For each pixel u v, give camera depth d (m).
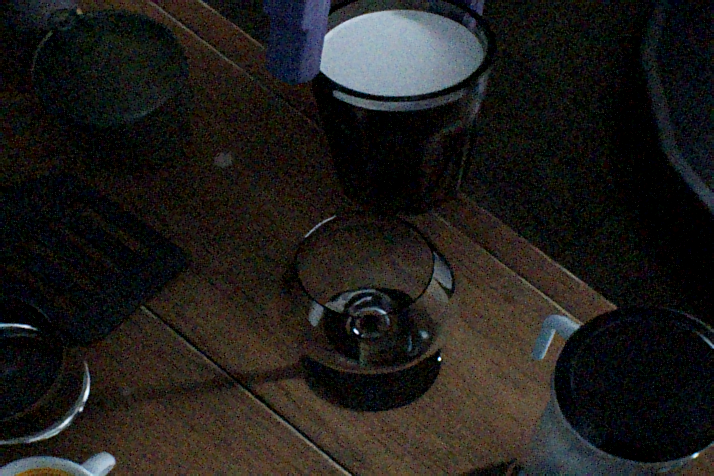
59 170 1.032
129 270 1.002
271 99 1.041
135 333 0.992
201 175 1.025
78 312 0.994
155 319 0.994
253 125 1.035
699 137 1.539
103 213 1.016
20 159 1.036
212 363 0.984
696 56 1.568
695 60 1.566
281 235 1.009
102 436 0.971
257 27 1.882
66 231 1.017
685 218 1.586
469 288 0.990
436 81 0.806
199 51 1.055
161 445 0.967
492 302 0.986
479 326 0.981
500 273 0.992
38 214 1.018
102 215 1.016
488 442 0.957
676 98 1.554
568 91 1.833
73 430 0.973
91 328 0.990
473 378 0.971
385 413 0.966
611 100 1.826
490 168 1.806
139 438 0.969
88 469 0.915
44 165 1.034
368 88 0.805
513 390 0.967
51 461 0.917
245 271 1.002
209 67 1.051
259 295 0.996
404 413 0.966
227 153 1.030
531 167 1.803
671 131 1.543
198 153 1.031
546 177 1.798
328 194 1.016
